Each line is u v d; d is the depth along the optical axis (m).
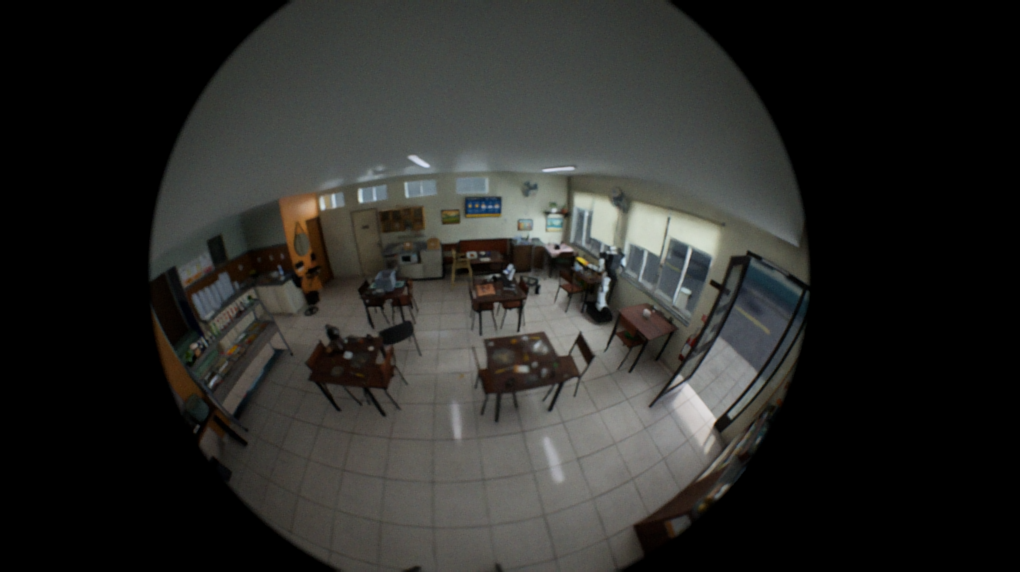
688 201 1.948
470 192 5.381
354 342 2.317
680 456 1.055
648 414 1.775
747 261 1.029
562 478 1.352
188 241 1.467
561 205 5.686
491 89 0.053
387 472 1.414
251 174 0.080
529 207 5.634
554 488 1.264
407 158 0.206
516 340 2.427
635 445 1.460
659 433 1.470
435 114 0.076
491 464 1.600
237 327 2.644
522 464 1.574
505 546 0.741
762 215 0.141
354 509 0.914
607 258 3.376
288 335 3.204
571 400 2.273
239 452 0.784
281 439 1.325
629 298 3.498
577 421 1.973
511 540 0.797
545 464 1.539
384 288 3.538
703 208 1.705
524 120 0.086
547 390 2.475
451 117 0.082
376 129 0.084
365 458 1.510
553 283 5.348
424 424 2.046
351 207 5.059
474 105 0.068
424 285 5.385
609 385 2.375
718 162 0.059
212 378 0.999
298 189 0.288
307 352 2.889
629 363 2.664
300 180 0.190
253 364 2.251
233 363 1.382
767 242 0.778
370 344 2.317
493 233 5.847
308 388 2.213
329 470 1.236
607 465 1.355
